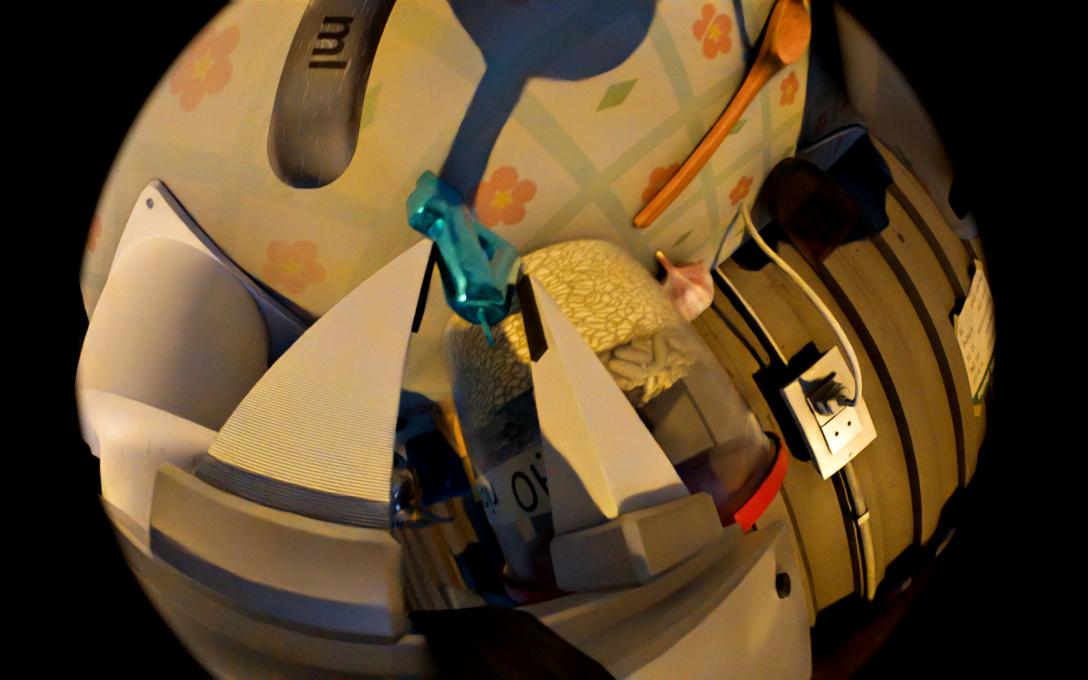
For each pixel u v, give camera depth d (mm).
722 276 294
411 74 57
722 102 95
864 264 177
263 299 90
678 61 72
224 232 59
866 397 171
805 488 208
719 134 102
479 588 479
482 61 61
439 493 309
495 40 55
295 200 72
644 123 103
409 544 710
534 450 113
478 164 99
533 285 83
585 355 67
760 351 277
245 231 66
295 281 100
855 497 138
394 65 51
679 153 125
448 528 559
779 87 80
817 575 150
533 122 90
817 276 229
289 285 99
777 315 251
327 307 123
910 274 109
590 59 69
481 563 512
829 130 112
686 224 189
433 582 596
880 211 135
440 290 153
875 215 143
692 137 116
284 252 85
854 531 128
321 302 118
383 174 85
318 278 106
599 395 58
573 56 67
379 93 57
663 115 100
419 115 71
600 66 73
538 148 102
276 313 101
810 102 86
